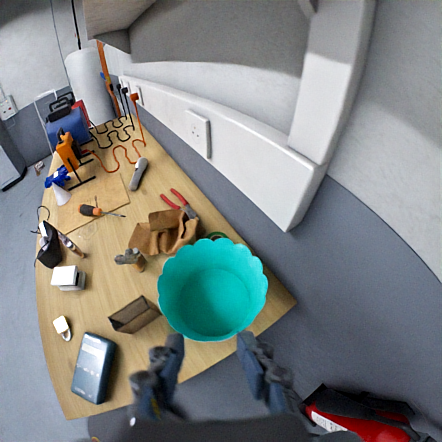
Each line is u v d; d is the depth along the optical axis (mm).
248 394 782
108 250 465
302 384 593
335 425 200
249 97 248
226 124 267
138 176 639
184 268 382
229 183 428
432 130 76
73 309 345
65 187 658
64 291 373
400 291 147
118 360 284
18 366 629
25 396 478
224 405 737
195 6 207
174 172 689
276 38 153
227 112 277
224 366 912
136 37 501
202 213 553
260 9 138
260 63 195
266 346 98
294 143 191
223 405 737
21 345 762
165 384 68
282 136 220
